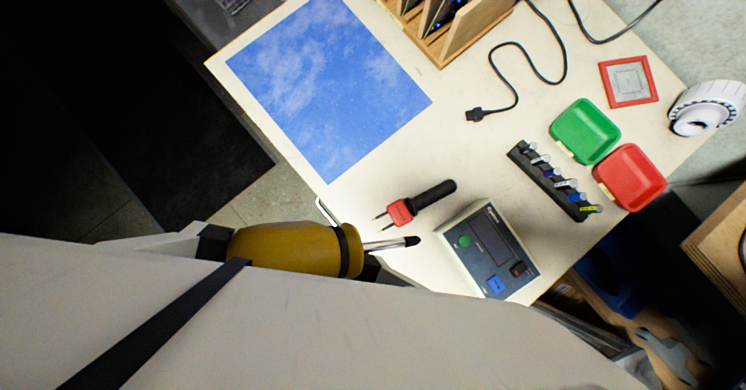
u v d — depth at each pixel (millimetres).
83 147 1174
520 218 364
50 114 1185
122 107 1189
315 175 366
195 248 81
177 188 1161
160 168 1168
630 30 390
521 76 382
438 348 52
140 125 1183
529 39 387
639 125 378
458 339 57
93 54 1210
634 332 642
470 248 320
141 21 1225
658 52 392
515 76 382
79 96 1192
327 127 370
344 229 106
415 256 358
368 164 368
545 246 361
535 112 377
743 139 381
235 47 381
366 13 387
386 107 373
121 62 1208
